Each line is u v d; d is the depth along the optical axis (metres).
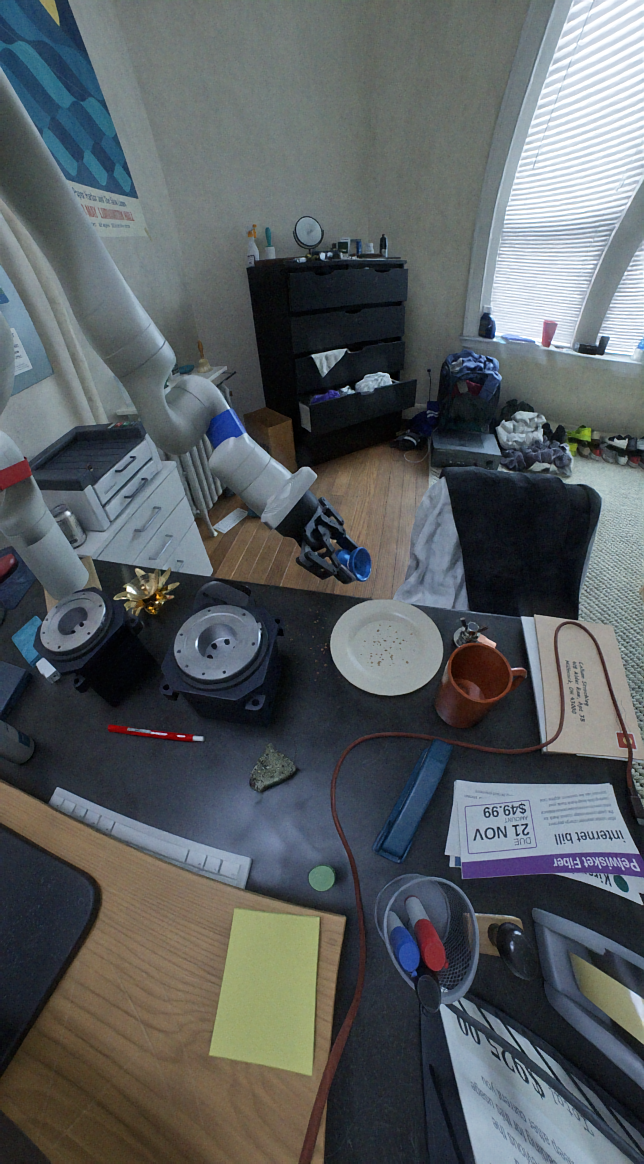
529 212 1.701
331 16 1.331
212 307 1.801
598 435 2.213
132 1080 0.198
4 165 0.223
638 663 1.200
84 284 0.265
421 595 0.930
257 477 0.454
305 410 1.980
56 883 0.254
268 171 1.468
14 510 0.499
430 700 0.479
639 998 0.219
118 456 0.997
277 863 0.347
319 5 1.303
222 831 0.374
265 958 0.220
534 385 2.367
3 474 0.449
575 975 0.244
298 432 2.114
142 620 0.606
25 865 0.263
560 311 2.011
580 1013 0.233
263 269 1.582
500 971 0.263
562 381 2.272
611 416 2.319
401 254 1.967
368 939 0.286
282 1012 0.201
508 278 1.965
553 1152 0.201
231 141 1.343
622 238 1.683
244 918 0.240
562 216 1.681
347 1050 0.242
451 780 0.400
